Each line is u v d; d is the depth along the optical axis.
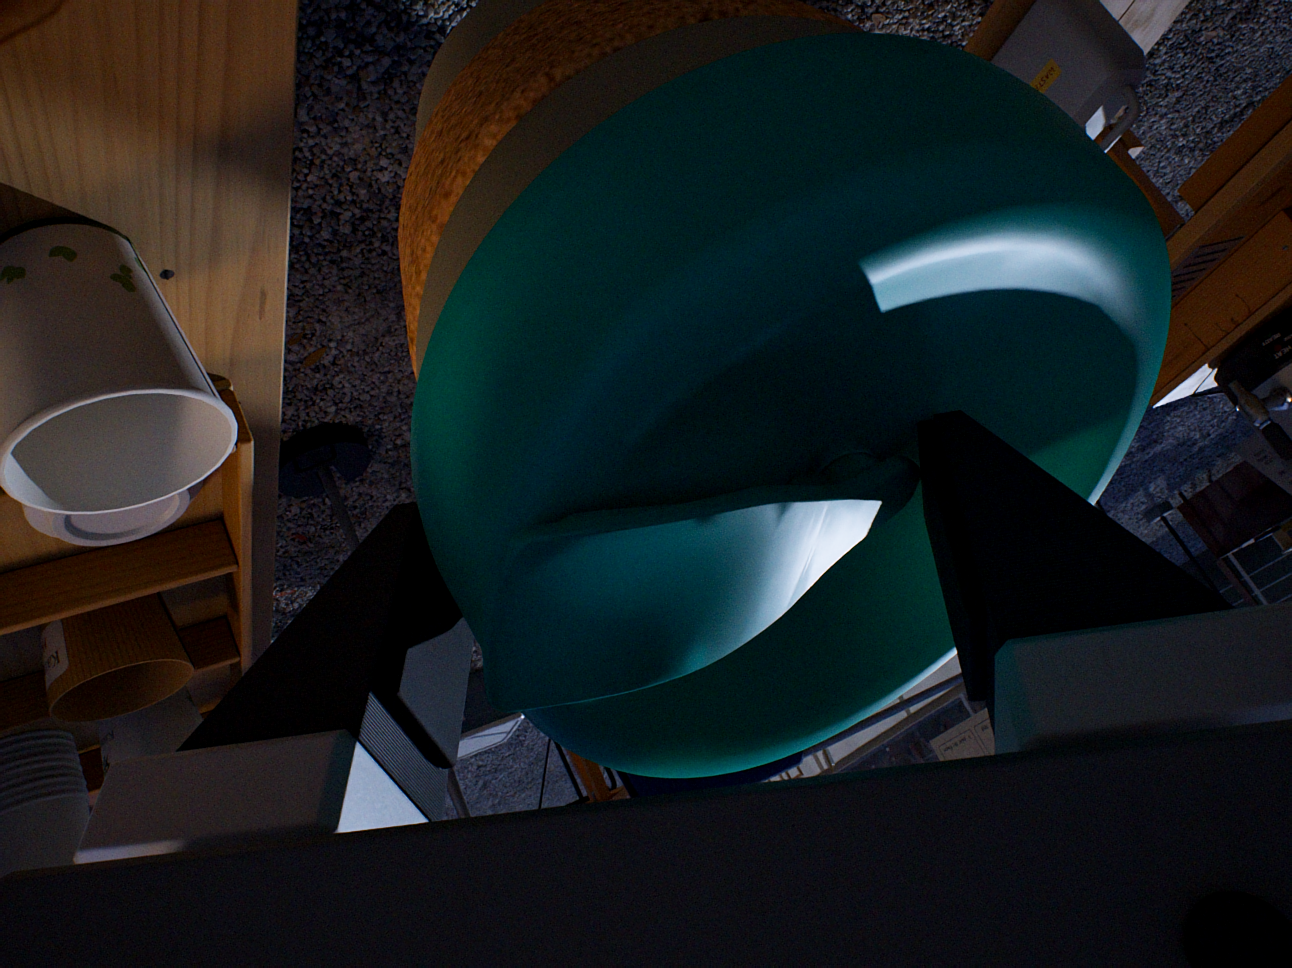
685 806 0.076
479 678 4.237
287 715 0.109
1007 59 1.690
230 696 0.113
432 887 0.076
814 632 0.137
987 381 0.122
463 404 0.100
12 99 0.345
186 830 0.098
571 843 0.076
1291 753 0.069
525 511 0.093
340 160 1.588
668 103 0.097
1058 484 0.108
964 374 0.120
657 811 0.076
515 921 0.073
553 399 0.090
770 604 0.111
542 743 6.232
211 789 0.101
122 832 0.099
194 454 0.419
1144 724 0.085
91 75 0.350
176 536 0.604
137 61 0.354
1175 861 0.066
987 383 0.122
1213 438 7.938
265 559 0.704
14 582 0.562
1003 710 0.094
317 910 0.077
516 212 0.100
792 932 0.068
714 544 0.097
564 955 0.071
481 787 6.556
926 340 0.112
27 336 0.363
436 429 0.105
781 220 0.085
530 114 0.117
